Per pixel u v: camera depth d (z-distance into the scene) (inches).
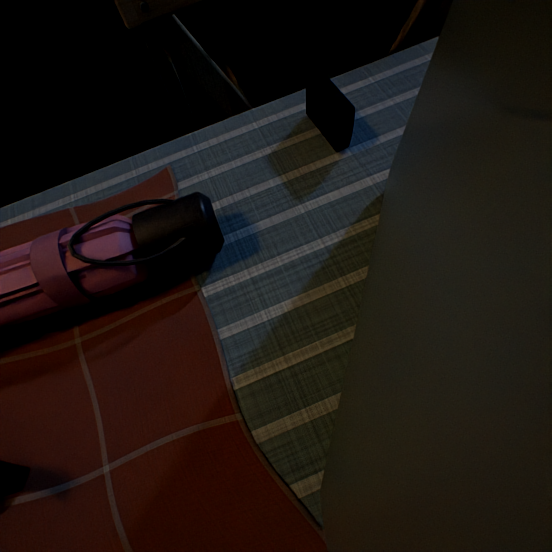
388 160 9.81
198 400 7.64
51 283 7.33
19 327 8.97
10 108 43.26
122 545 6.64
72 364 8.34
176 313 8.58
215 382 7.76
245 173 10.24
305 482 6.76
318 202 9.50
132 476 7.15
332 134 9.74
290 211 9.48
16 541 6.88
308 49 24.48
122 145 61.27
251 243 9.21
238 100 17.34
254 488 6.79
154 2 11.83
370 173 9.70
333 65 22.38
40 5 65.76
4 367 8.55
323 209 9.38
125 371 8.08
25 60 58.42
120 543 6.66
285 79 54.27
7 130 45.88
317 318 8.13
